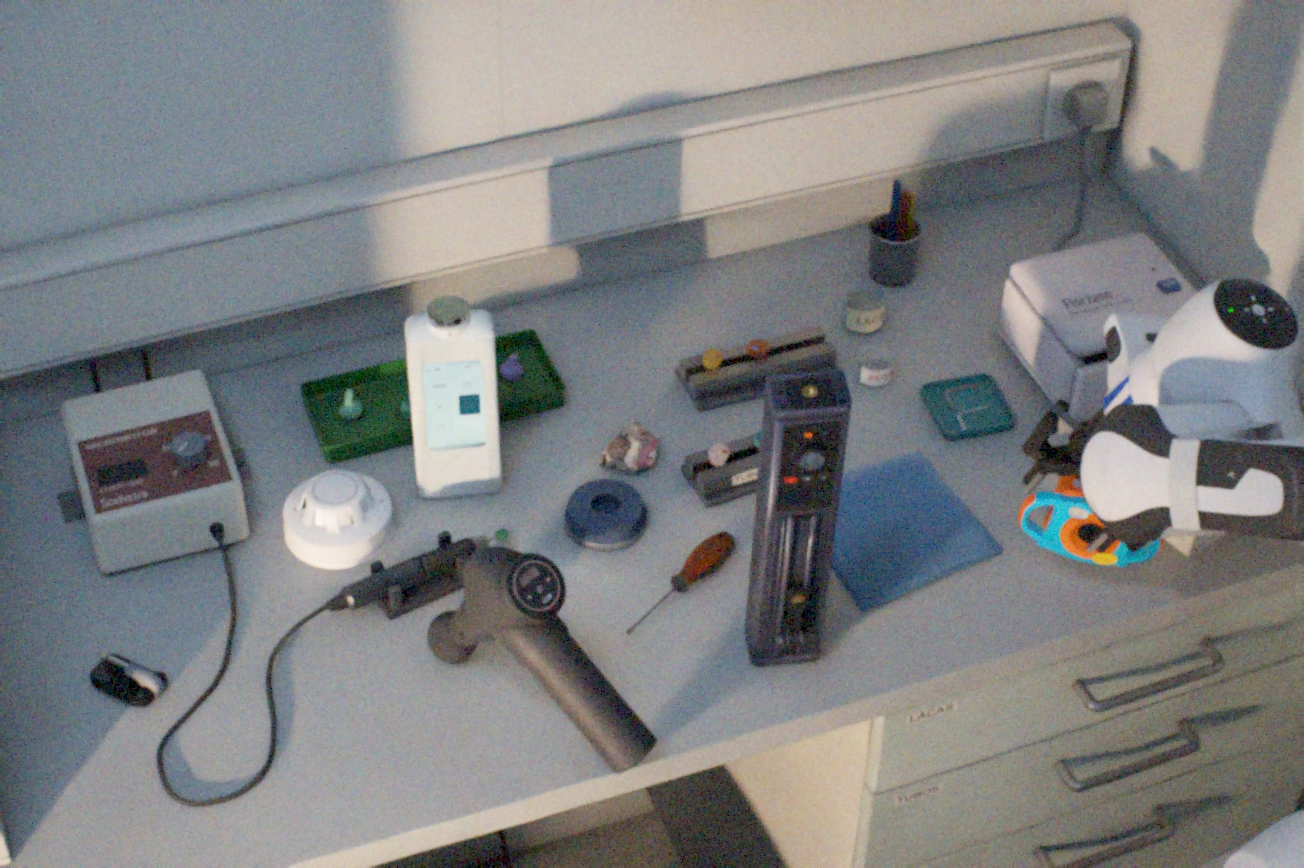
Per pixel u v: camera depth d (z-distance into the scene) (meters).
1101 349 2.000
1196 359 1.543
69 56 1.822
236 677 1.801
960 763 1.939
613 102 2.075
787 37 2.101
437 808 1.701
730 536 1.903
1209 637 1.963
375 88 1.964
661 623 1.854
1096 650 1.904
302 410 2.053
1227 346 1.516
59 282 1.909
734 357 2.079
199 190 1.963
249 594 1.873
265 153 1.964
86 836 1.672
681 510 1.957
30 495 1.962
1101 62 2.196
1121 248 2.093
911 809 1.959
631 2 2.007
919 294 2.195
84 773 1.720
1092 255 2.084
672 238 2.196
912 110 2.154
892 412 2.060
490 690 1.795
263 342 2.087
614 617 1.858
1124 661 1.934
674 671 1.813
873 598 1.872
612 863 2.763
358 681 1.800
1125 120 2.299
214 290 1.980
